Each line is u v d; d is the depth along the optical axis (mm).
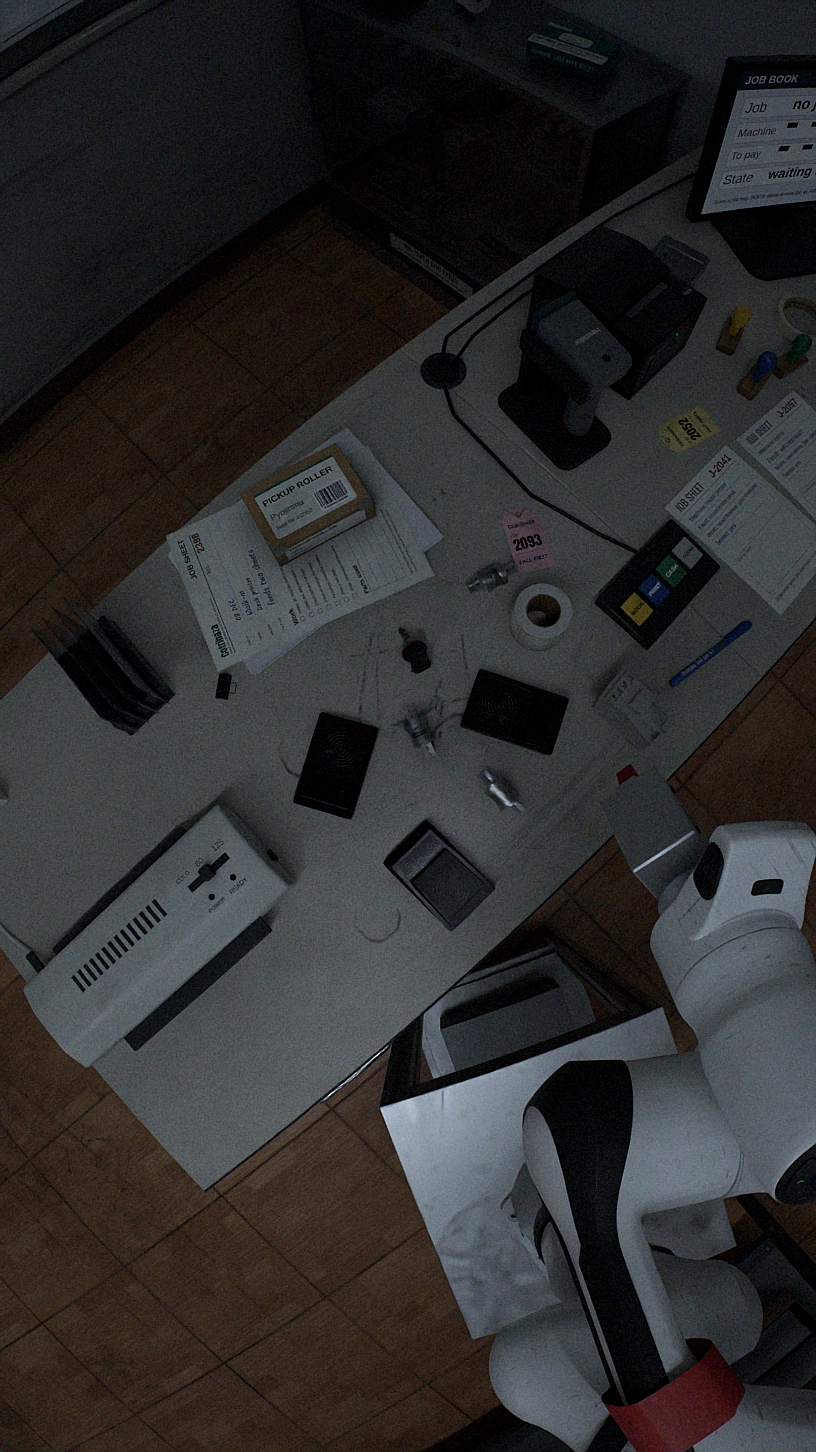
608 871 1689
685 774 1710
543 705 840
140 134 1449
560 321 721
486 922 826
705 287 939
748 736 1712
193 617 910
